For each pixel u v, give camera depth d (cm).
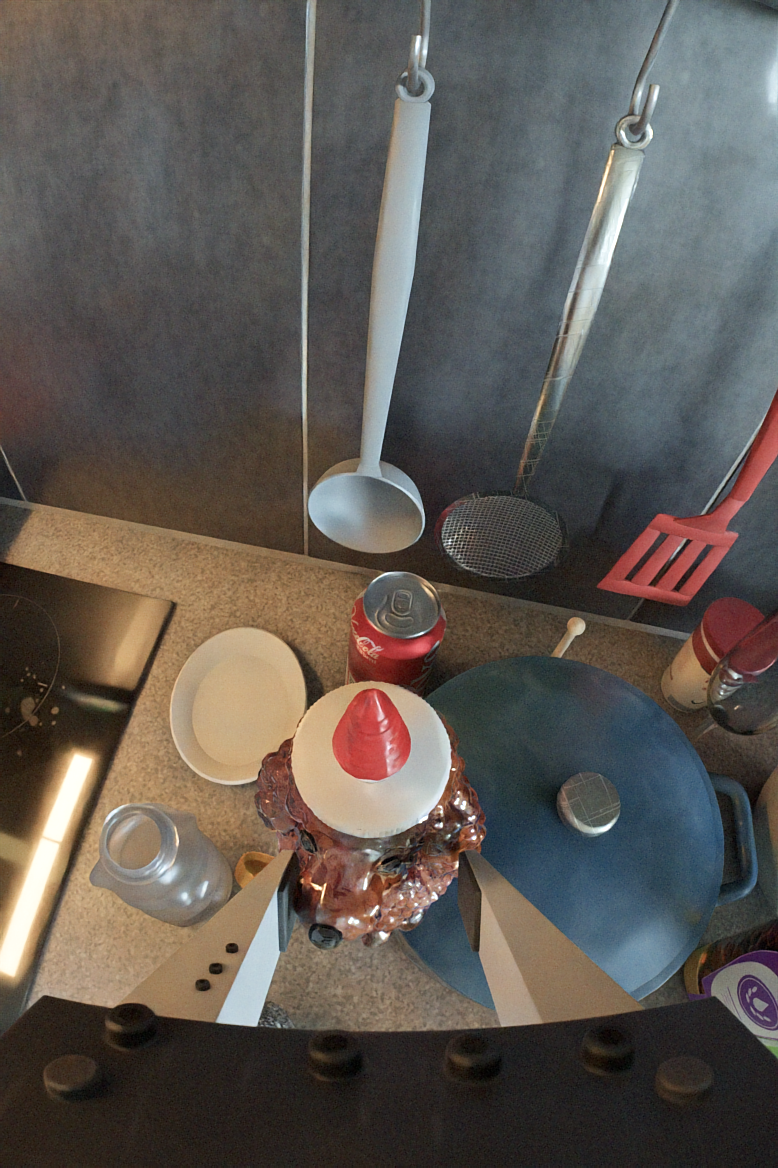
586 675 37.1
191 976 9.4
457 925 27.3
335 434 41.9
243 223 30.2
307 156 26.8
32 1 20.0
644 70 17.8
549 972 9.6
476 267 30.1
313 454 43.8
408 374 36.7
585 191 25.4
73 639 46.6
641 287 28.8
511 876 28.3
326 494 41.1
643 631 52.3
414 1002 33.6
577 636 51.4
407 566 52.2
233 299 34.4
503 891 13.8
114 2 20.4
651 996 33.8
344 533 42.5
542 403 30.7
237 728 43.7
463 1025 32.8
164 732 43.4
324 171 27.2
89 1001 31.4
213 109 25.0
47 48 22.2
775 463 35.3
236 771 41.1
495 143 24.5
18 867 35.5
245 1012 10.0
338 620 50.6
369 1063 5.3
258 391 40.0
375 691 11.3
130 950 33.9
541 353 33.6
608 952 26.3
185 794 40.8
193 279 33.6
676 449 36.7
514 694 35.2
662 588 41.7
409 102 20.3
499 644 50.4
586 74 20.9
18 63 22.8
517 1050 5.4
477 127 24.1
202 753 42.0
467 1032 5.8
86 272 33.9
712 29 17.5
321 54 22.3
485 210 27.4
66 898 35.3
